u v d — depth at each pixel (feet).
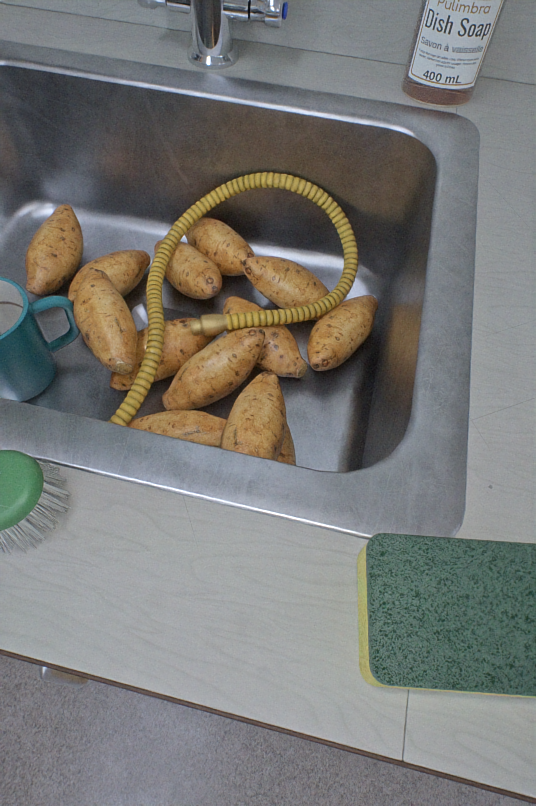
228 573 0.901
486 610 0.779
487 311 1.233
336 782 3.163
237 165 1.848
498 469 1.020
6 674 3.404
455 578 0.800
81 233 1.967
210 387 1.599
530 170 1.523
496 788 0.757
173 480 0.976
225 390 1.632
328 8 1.722
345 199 1.857
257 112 1.684
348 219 1.918
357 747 0.777
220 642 0.844
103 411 1.695
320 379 1.785
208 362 1.583
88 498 0.963
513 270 1.307
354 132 1.664
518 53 1.703
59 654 0.827
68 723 3.275
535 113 1.681
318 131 1.688
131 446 1.010
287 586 0.893
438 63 1.569
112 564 0.902
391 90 1.725
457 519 0.954
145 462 0.993
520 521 0.966
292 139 1.728
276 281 1.787
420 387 1.107
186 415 1.489
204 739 3.255
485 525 0.960
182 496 0.971
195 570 0.902
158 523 0.942
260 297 1.974
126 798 3.090
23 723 3.268
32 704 3.322
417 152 1.624
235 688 0.811
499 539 0.947
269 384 1.419
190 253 1.833
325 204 1.830
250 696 0.806
